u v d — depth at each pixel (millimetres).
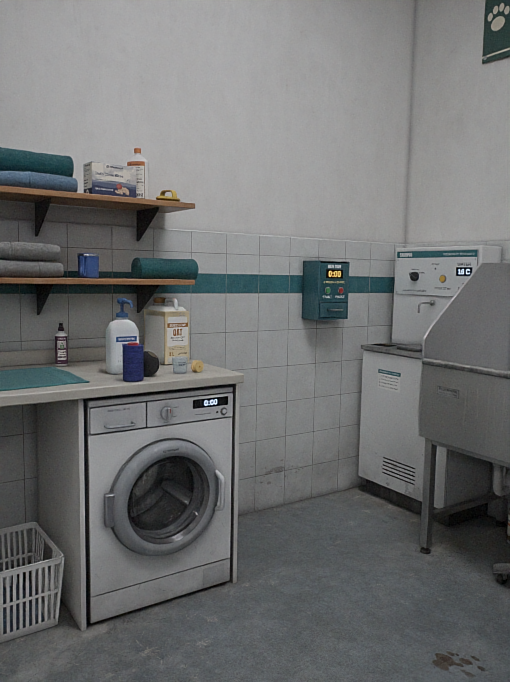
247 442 3239
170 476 2789
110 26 2622
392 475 3395
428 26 3539
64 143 2565
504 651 2115
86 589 2231
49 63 2499
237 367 3155
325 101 3312
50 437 2423
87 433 2137
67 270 2614
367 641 2158
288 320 3309
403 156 3685
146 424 2250
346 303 3344
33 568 2126
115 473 2198
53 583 2181
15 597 2107
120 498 2170
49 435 2434
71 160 2402
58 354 2514
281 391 3332
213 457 2426
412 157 3684
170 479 2790
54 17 2491
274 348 3275
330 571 2663
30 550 2649
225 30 2931
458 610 2370
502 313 3059
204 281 2994
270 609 2352
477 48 3273
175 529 2390
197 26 2847
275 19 3081
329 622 2271
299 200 3282
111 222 2713
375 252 3620
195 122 2892
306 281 3304
